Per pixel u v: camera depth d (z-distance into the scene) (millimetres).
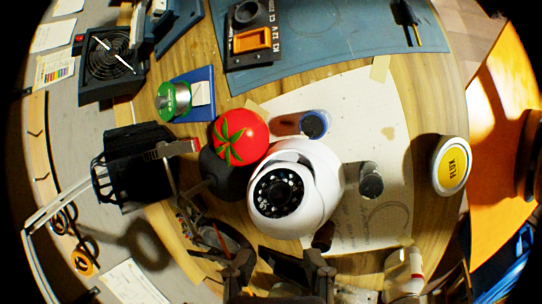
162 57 221
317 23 123
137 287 238
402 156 133
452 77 80
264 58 144
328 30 122
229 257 141
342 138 155
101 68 157
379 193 121
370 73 123
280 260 219
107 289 150
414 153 127
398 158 135
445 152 93
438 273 767
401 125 126
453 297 476
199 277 416
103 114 257
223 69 182
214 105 199
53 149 109
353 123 146
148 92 265
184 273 399
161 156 120
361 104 137
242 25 139
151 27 169
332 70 138
